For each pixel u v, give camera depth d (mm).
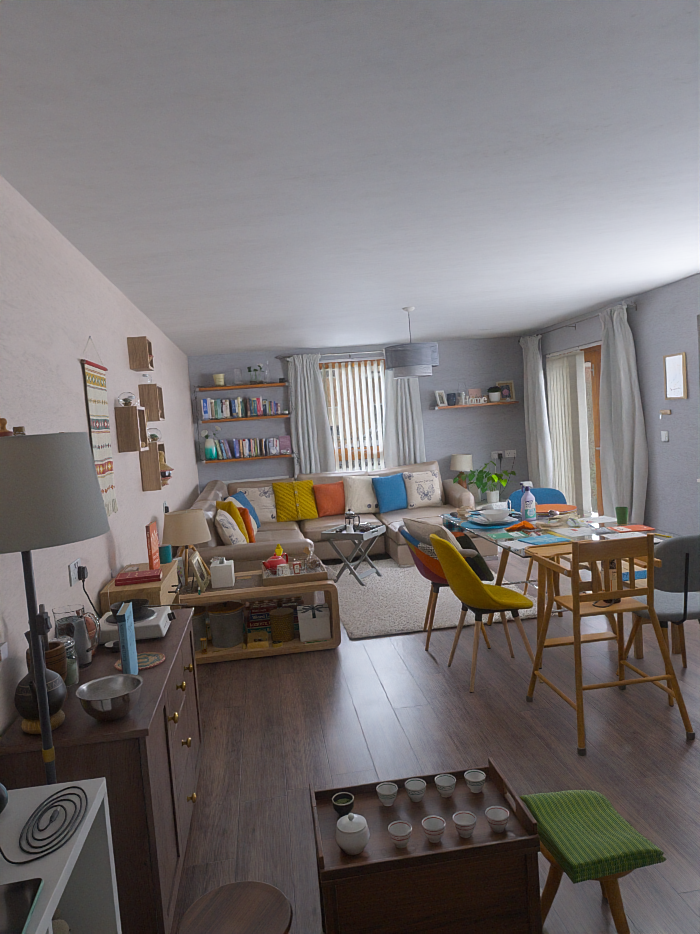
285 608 4536
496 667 3854
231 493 7460
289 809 2583
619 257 4148
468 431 8230
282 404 7908
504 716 3231
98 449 3157
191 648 2896
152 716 1838
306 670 4028
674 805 2427
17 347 2210
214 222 2853
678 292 5141
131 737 1760
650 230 3539
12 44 1482
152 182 2350
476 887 1669
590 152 2374
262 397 7872
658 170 2615
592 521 4178
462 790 1943
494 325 7020
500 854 1655
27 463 1399
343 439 8057
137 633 2493
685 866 2108
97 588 2959
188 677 2743
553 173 2561
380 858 1669
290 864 2259
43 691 1569
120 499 3574
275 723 3340
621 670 3394
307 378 7799
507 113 2012
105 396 3364
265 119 1933
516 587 5457
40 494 1407
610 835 1828
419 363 5282
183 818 2277
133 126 1916
